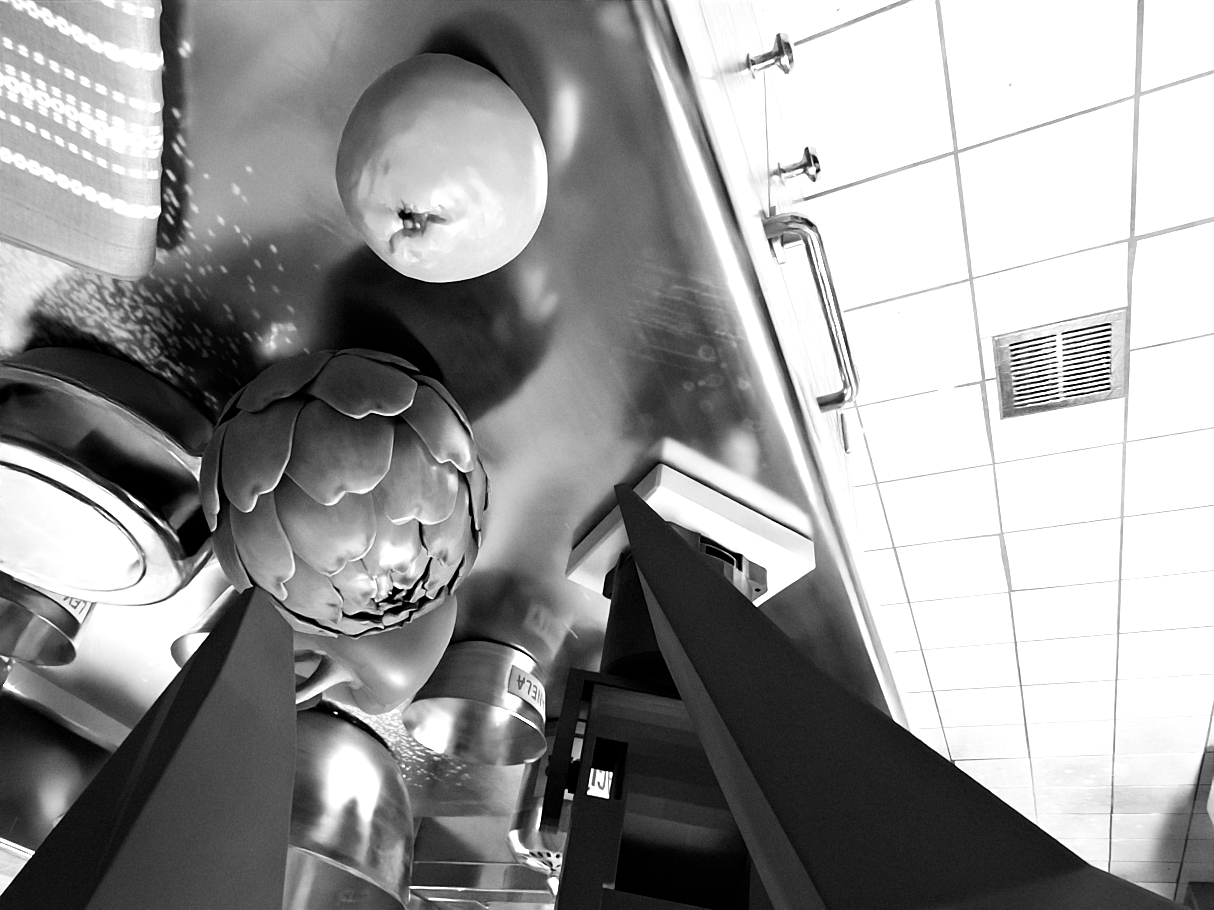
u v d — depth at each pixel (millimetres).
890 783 53
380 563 218
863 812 52
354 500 214
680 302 247
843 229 1140
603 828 207
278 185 238
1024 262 1134
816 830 52
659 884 213
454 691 394
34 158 229
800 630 373
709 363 263
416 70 178
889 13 930
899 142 1037
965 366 1282
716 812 212
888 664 396
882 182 1080
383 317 270
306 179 235
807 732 58
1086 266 1124
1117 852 2594
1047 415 1329
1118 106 966
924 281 1181
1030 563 1612
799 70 991
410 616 250
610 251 238
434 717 444
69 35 201
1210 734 1982
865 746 56
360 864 451
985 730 2140
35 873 64
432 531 227
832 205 1116
